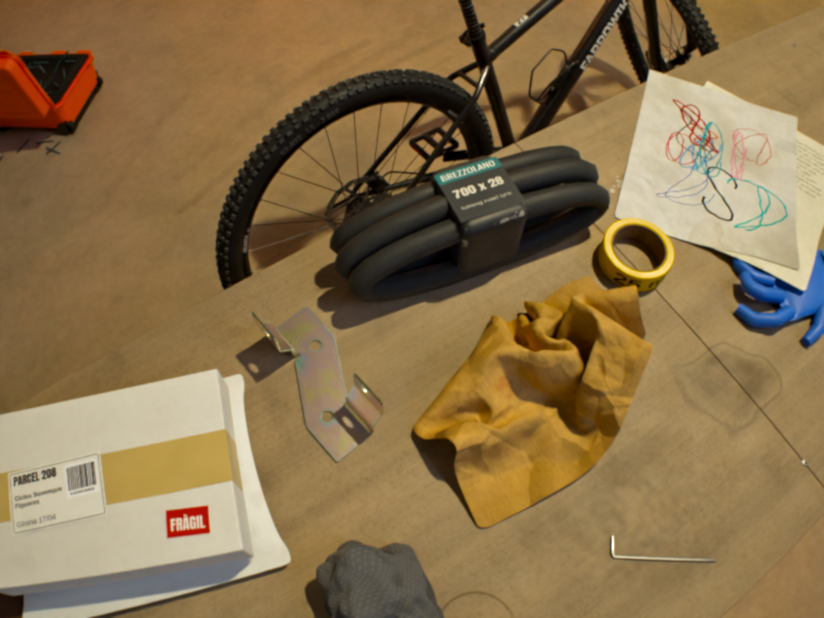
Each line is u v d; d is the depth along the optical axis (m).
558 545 0.515
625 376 0.527
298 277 0.643
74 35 2.431
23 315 1.761
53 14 2.525
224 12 2.464
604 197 0.623
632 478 0.543
